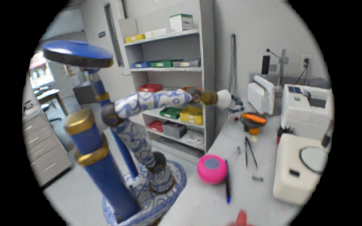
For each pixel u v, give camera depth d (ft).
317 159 0.942
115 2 4.097
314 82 2.258
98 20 5.059
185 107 5.063
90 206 3.969
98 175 1.537
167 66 3.861
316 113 1.327
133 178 2.700
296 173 0.891
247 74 3.386
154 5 3.893
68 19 10.145
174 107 5.124
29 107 4.082
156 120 6.189
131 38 4.099
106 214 2.089
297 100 1.589
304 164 0.944
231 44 3.182
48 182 4.696
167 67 3.895
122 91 6.305
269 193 1.078
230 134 1.867
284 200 0.949
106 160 1.557
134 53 4.761
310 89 1.871
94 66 1.506
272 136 1.705
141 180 2.644
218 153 1.591
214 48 3.530
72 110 12.160
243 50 3.182
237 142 1.710
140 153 1.942
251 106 2.489
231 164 1.427
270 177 1.211
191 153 5.657
